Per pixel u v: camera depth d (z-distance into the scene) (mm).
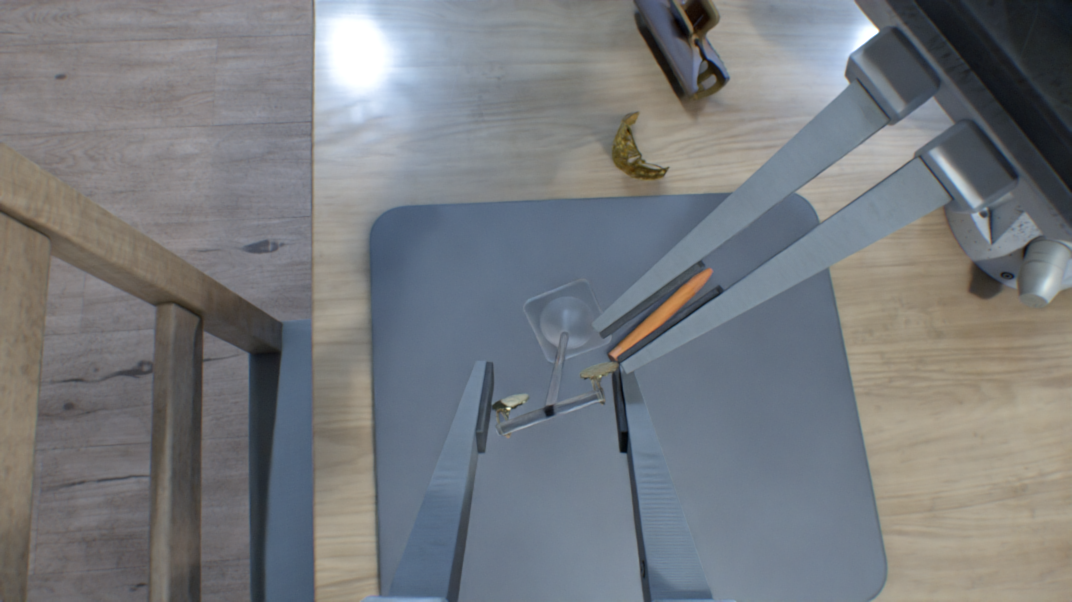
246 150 1254
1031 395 453
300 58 1313
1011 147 137
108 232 414
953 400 447
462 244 442
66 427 1099
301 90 1295
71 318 1146
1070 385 458
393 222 442
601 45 496
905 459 434
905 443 437
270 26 1327
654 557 140
